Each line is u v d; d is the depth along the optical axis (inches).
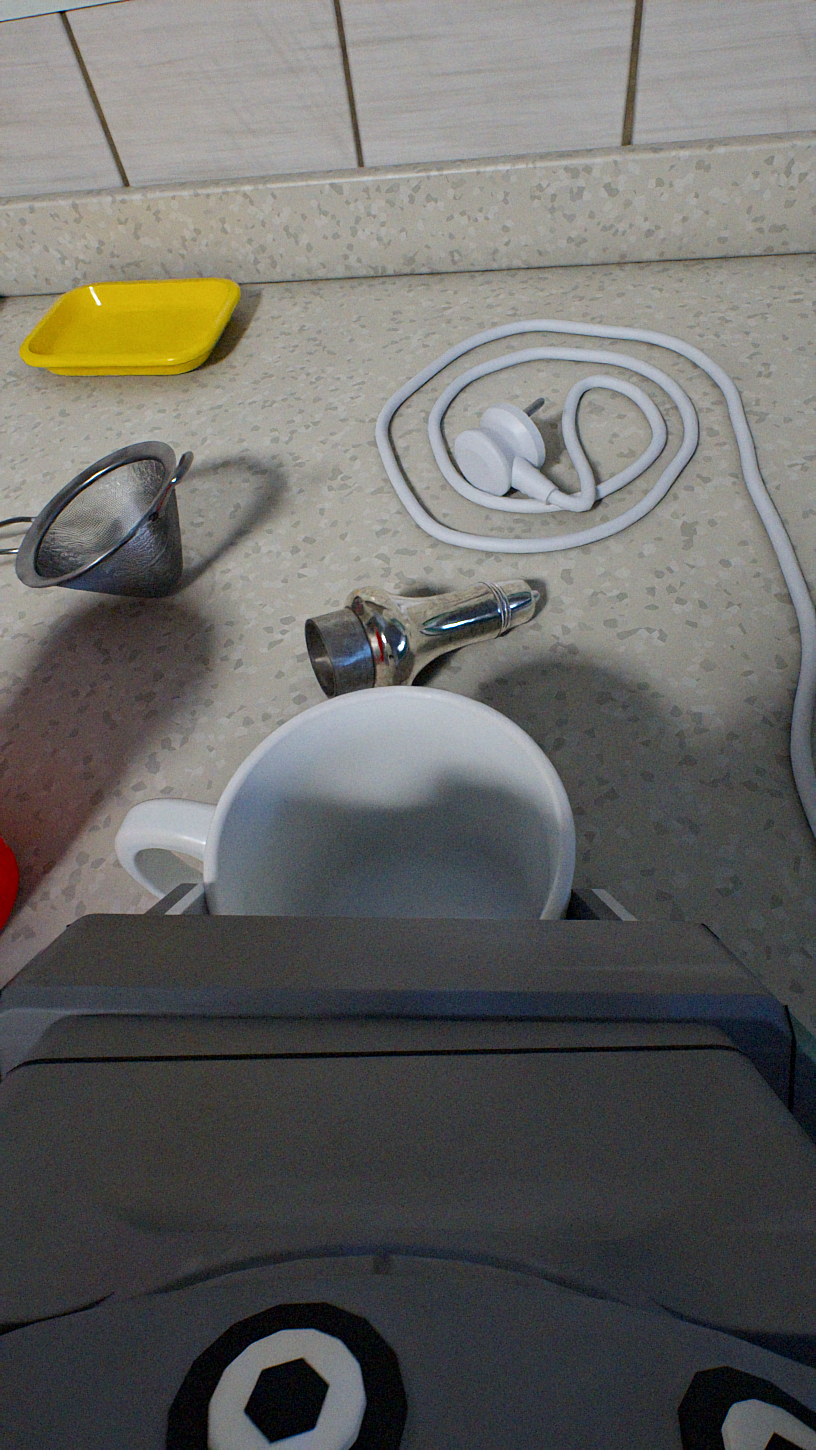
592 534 13.41
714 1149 2.69
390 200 18.54
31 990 3.57
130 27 17.14
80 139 19.16
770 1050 3.55
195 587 14.22
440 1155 2.64
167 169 19.43
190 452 11.73
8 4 17.08
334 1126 2.78
